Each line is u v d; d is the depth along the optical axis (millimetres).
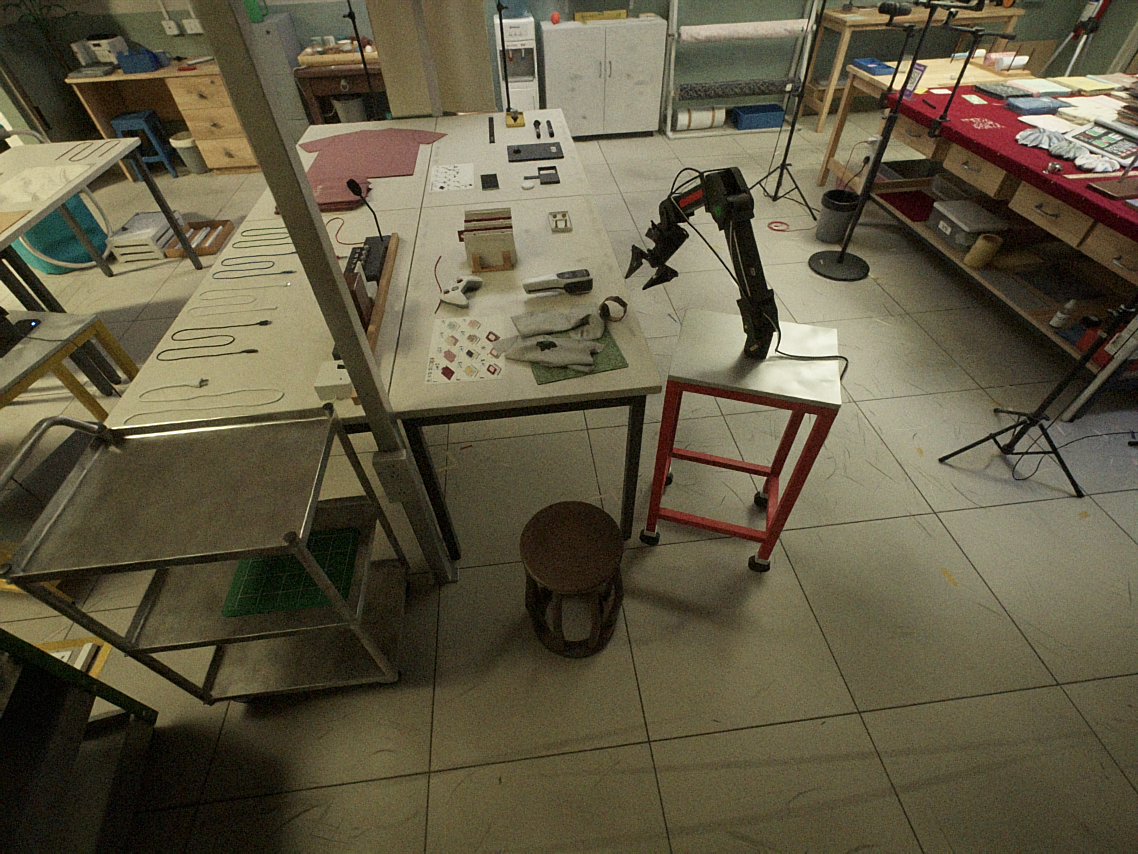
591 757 1444
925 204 3228
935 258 3213
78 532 1044
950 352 2592
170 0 4061
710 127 4957
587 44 4273
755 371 1325
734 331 1443
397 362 1450
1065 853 1276
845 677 1568
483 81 3168
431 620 1727
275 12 4180
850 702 1520
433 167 2441
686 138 4800
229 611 1277
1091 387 2123
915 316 2807
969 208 2889
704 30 4363
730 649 1634
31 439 1094
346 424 1324
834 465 2124
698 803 1365
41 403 2531
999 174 2464
